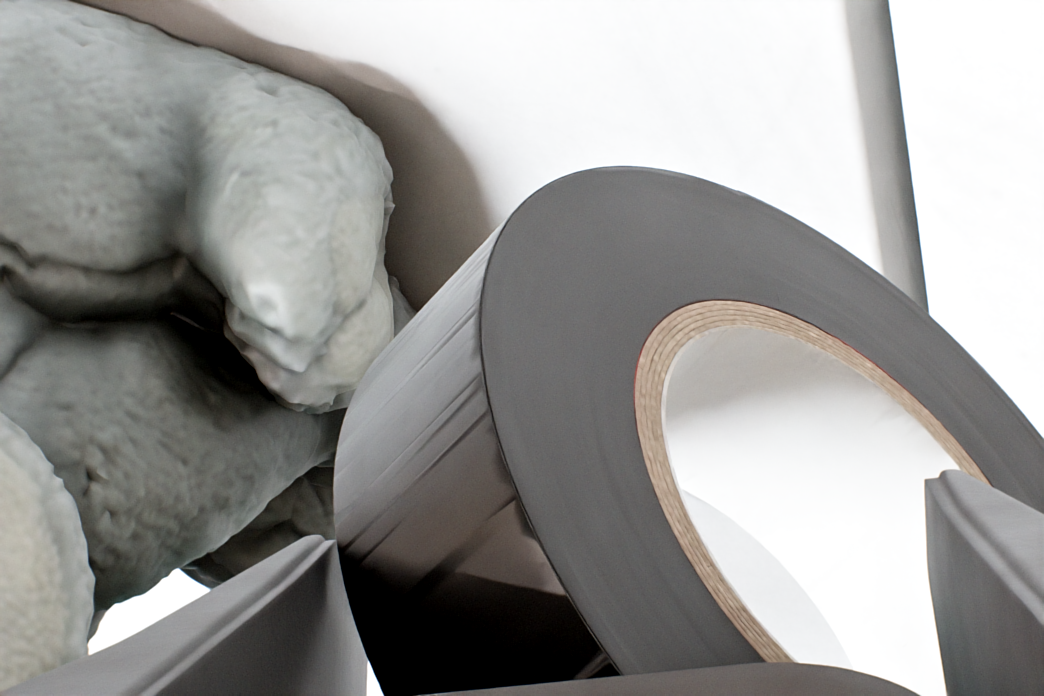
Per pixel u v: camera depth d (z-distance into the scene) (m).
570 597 0.154
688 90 0.431
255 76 0.453
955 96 0.409
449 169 0.468
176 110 0.444
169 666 0.131
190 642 0.136
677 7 0.419
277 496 0.513
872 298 0.206
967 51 0.401
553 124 0.449
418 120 0.462
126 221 0.433
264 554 0.516
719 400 0.198
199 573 0.526
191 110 0.446
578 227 0.183
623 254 0.185
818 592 0.207
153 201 0.437
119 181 0.433
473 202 0.471
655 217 0.192
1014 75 0.401
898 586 0.202
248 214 0.431
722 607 0.164
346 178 0.438
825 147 0.428
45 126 0.429
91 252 0.429
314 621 0.162
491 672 0.159
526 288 0.173
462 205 0.473
